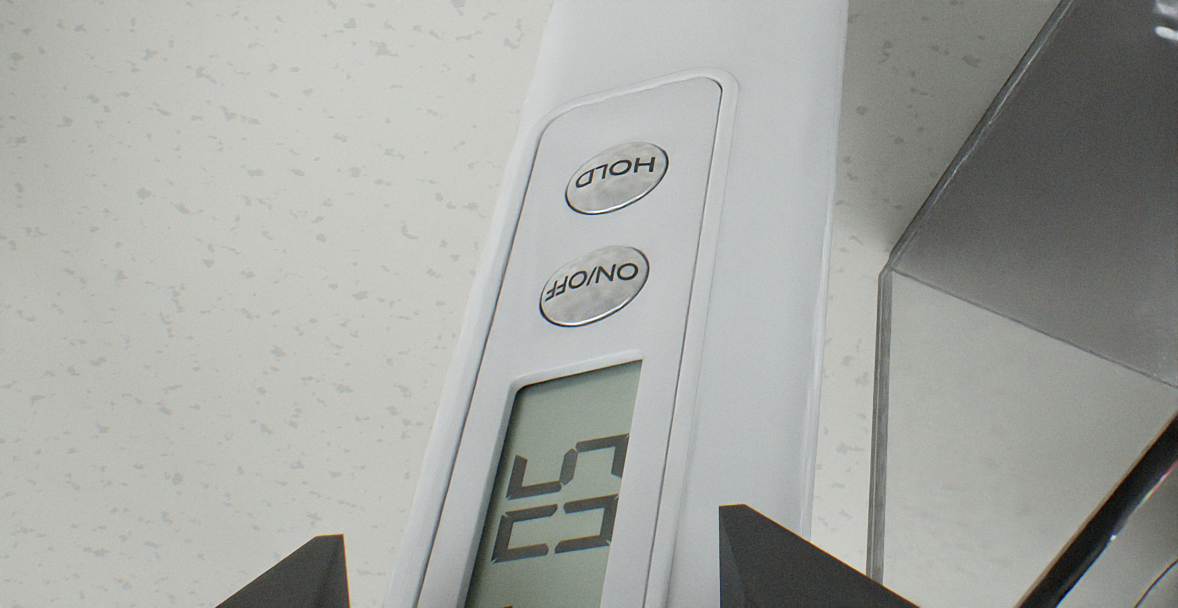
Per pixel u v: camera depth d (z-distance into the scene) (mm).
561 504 136
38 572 307
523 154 170
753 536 116
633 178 161
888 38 250
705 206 156
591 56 180
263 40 254
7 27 255
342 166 264
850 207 264
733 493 134
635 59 178
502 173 263
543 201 163
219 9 252
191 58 256
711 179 158
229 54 256
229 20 253
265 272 274
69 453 294
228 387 285
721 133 163
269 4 251
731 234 154
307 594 109
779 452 139
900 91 254
